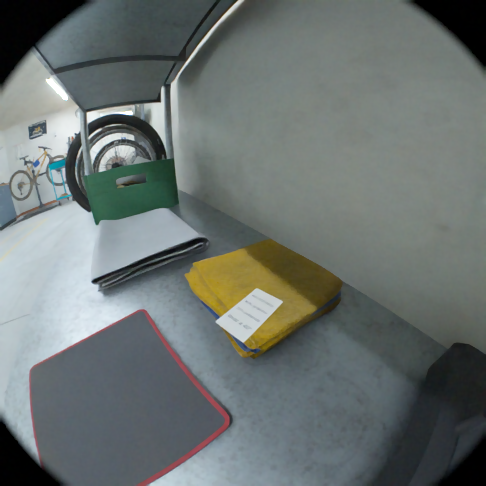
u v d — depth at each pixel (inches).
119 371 4.92
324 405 4.38
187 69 22.71
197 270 8.72
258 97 13.14
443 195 5.47
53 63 5.10
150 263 11.12
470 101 2.54
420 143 5.56
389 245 8.74
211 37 14.38
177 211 21.89
